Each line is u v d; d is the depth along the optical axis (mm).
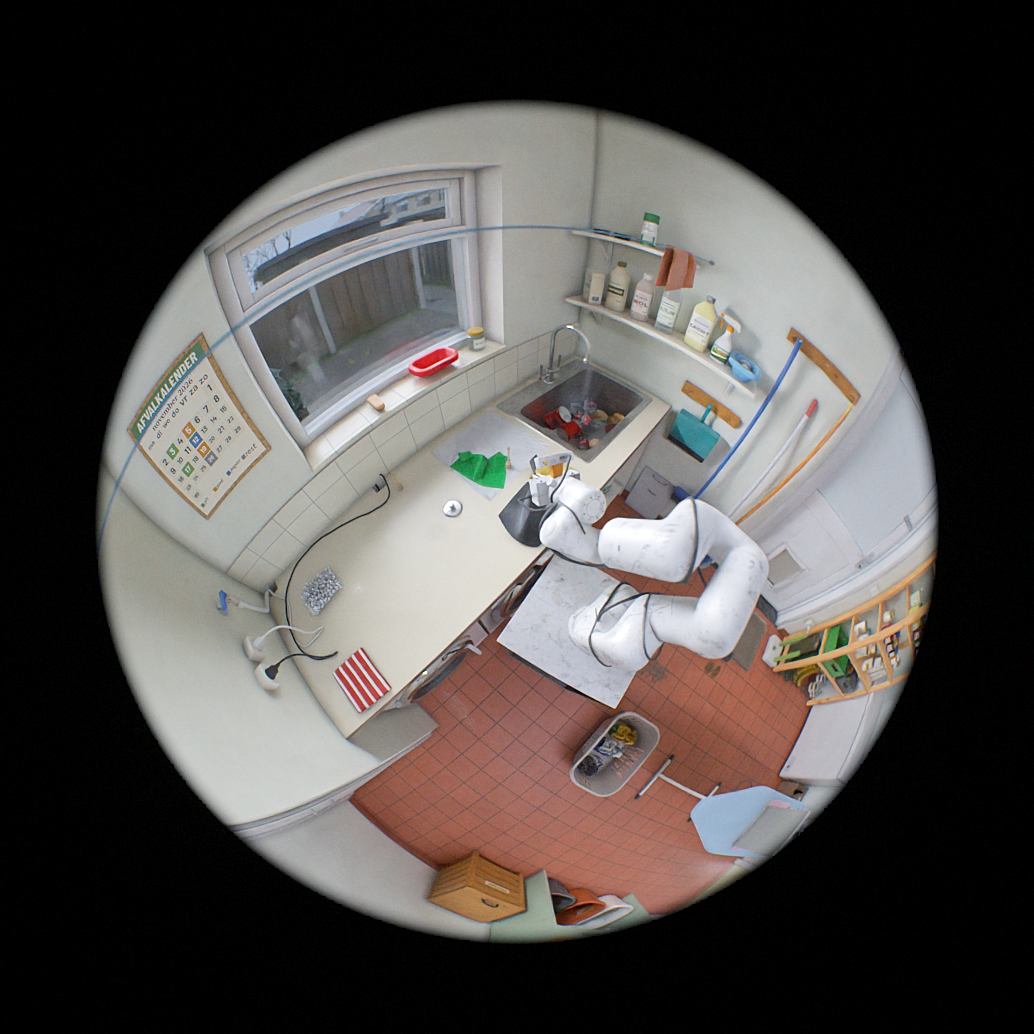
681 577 340
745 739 1136
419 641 771
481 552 912
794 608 1391
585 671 762
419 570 879
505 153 296
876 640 426
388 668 725
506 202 510
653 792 1062
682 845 713
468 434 1158
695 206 396
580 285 1100
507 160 331
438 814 1018
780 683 1300
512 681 1496
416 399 946
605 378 1412
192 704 162
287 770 282
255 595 734
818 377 555
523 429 1172
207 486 436
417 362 937
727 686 1381
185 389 246
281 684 537
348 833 623
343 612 799
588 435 1494
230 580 614
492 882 562
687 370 1099
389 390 925
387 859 581
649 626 438
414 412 971
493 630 1619
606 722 1279
